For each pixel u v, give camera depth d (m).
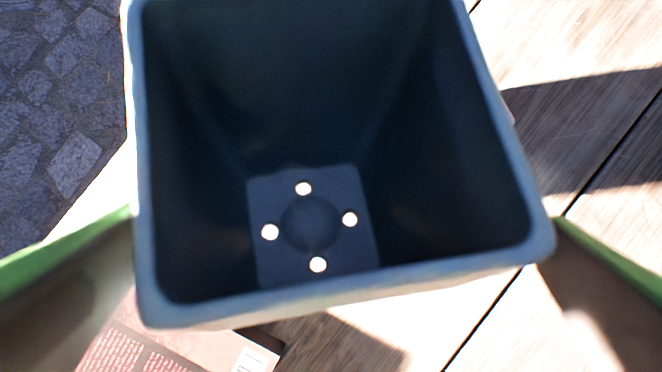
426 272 0.098
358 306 0.408
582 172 0.411
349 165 0.201
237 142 0.183
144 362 0.373
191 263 0.127
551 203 0.410
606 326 0.084
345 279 0.097
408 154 0.170
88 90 1.222
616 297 0.082
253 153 0.188
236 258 0.171
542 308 0.405
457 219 0.141
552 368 0.403
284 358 0.407
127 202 0.108
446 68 0.136
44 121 1.221
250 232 0.186
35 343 0.072
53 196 1.208
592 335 0.089
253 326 0.405
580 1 0.419
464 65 0.126
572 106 0.414
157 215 0.104
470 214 0.133
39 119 1.221
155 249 0.098
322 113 0.181
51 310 0.075
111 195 0.418
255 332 0.394
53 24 1.234
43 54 1.232
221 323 0.102
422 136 0.158
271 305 0.094
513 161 0.110
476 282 0.408
